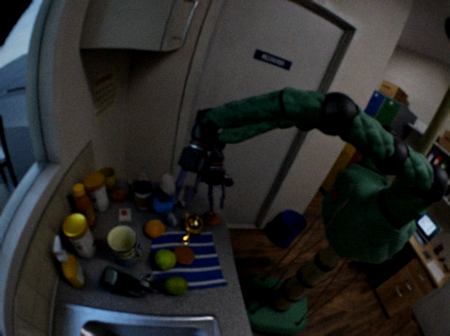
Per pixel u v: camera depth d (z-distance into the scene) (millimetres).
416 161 403
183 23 527
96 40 318
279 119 450
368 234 607
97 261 457
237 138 688
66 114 372
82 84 413
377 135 392
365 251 654
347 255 688
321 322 1446
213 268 622
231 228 1973
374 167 725
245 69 1106
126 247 528
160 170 1339
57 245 296
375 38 1005
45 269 284
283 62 1122
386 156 418
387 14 863
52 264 325
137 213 662
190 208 787
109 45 349
